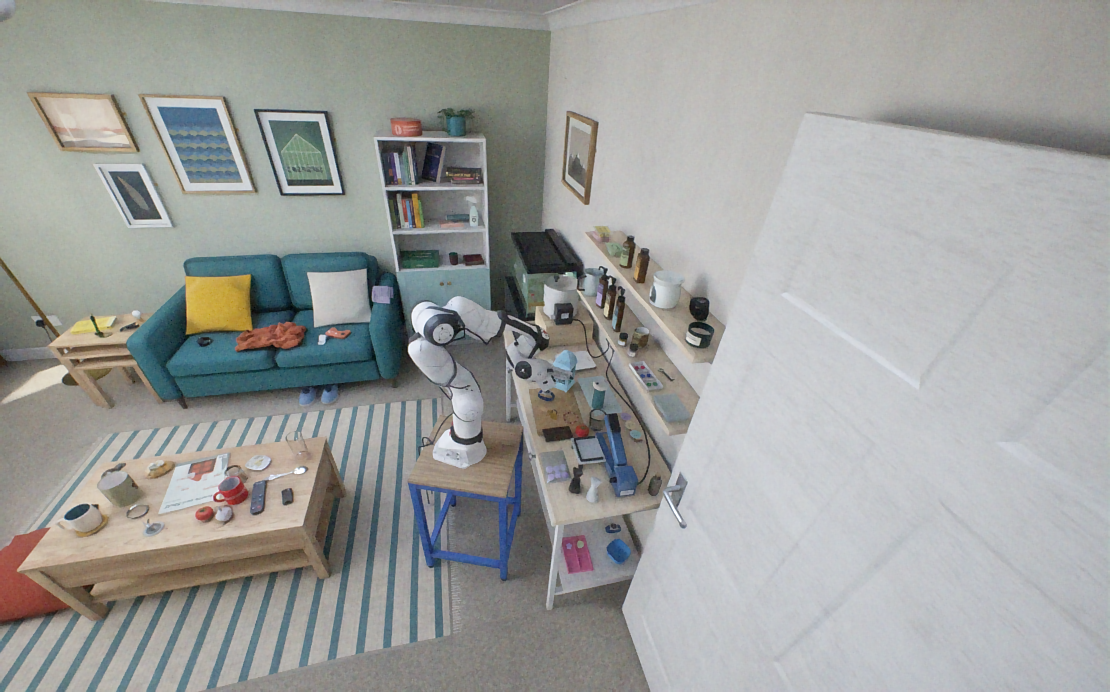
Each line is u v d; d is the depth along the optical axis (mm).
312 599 1883
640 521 1977
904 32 699
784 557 883
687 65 1295
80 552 1567
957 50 631
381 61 2578
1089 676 451
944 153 535
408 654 1731
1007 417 497
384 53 2559
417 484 1630
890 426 634
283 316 3012
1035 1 546
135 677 1623
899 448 624
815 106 874
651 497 1503
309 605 1862
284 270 2945
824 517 768
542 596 1944
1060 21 526
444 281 3183
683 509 1273
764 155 1023
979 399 523
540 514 2294
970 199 513
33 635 1720
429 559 1973
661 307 1292
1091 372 432
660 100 1466
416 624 1821
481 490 1601
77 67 2305
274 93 2556
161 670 1645
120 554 1570
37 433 2583
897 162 591
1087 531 441
